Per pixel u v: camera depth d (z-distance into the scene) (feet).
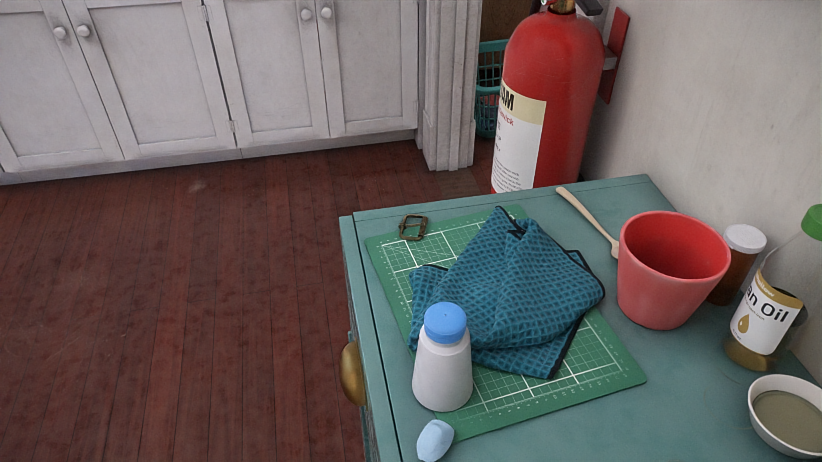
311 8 6.758
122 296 6.361
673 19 2.598
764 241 2.155
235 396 5.475
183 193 7.603
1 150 7.160
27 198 7.546
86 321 6.123
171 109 7.244
